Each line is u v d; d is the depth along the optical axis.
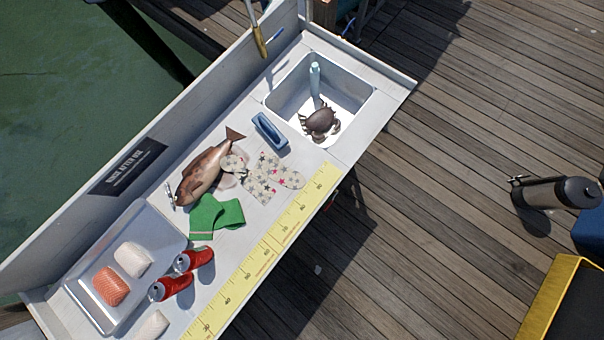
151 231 0.615
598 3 1.824
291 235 0.588
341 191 1.515
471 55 1.759
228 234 0.604
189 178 0.602
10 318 0.527
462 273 1.330
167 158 0.686
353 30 1.755
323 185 0.621
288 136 0.676
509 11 1.859
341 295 1.336
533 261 1.324
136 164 0.602
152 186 0.657
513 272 1.314
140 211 0.634
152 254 0.597
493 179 1.475
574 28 1.771
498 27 1.819
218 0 2.111
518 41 1.768
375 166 1.551
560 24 1.790
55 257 0.580
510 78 1.679
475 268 1.333
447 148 1.555
